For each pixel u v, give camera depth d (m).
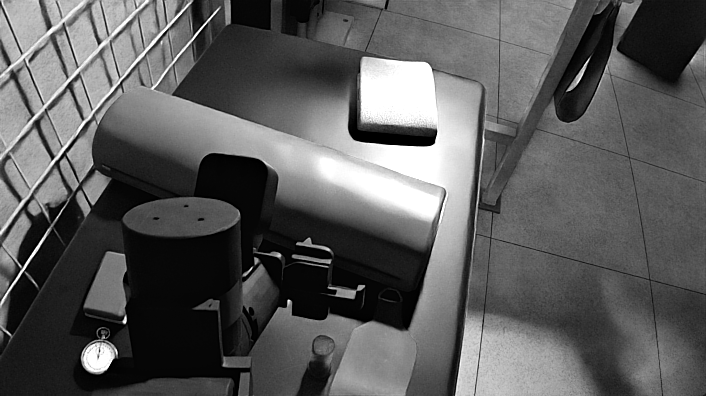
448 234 0.831
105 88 0.960
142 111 0.795
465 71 2.068
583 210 1.651
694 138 2.017
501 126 1.385
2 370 0.594
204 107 0.840
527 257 1.501
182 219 0.238
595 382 1.256
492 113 1.914
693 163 1.903
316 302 0.348
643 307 1.425
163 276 0.221
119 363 0.228
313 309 0.374
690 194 1.778
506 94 2.005
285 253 0.775
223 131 0.789
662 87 2.244
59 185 0.886
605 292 1.447
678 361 1.314
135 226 0.225
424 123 0.942
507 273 1.456
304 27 1.731
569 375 1.265
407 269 0.714
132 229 0.221
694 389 1.259
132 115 0.788
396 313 0.723
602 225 1.618
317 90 1.023
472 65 2.104
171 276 0.221
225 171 0.301
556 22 2.480
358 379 0.653
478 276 1.439
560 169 1.765
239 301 0.255
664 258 1.558
